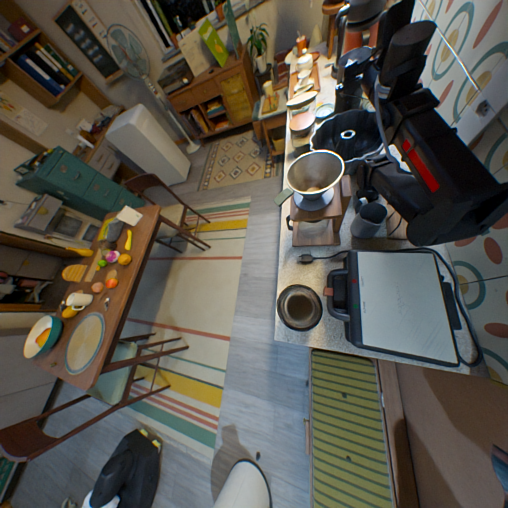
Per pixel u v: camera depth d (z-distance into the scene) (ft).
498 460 0.779
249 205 6.091
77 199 6.473
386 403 2.115
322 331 1.419
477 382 1.128
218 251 5.786
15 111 5.944
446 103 1.309
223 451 3.640
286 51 5.563
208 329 4.823
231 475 3.193
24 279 8.709
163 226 4.959
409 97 0.941
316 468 2.058
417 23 0.854
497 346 0.974
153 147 6.459
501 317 0.951
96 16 5.590
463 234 0.856
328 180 1.163
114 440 4.573
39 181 5.578
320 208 1.216
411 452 1.907
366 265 1.212
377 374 2.243
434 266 1.073
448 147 0.806
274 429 3.480
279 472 3.214
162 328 5.393
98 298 3.302
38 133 6.440
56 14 5.635
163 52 6.426
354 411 2.121
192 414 4.123
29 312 6.232
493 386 1.028
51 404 5.832
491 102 0.961
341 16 1.818
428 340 0.956
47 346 2.999
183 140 9.682
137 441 3.955
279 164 6.351
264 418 3.607
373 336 1.048
